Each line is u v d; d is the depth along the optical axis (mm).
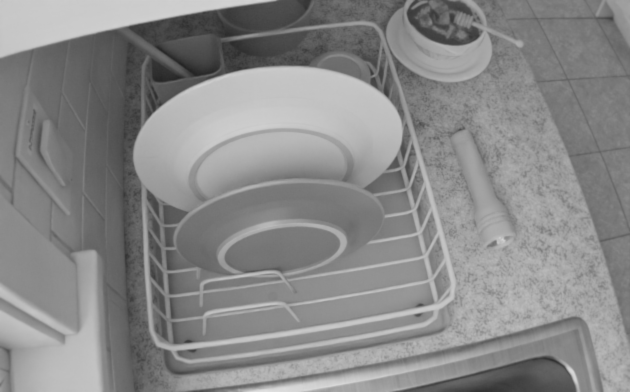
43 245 402
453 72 790
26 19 222
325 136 490
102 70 666
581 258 669
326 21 846
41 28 230
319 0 867
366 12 855
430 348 624
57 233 455
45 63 465
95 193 586
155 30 844
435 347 624
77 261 477
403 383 604
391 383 604
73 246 492
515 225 692
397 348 625
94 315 455
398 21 829
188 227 494
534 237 684
